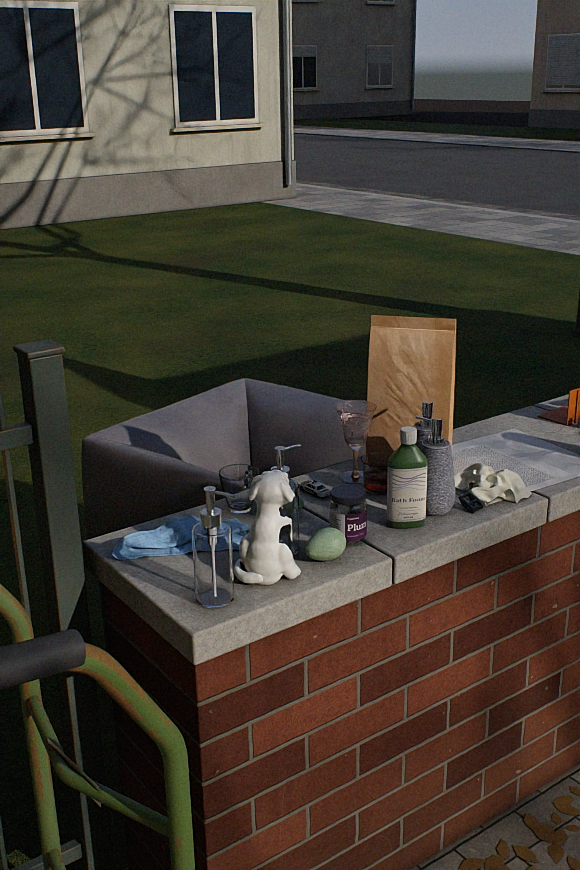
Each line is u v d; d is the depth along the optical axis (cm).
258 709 171.6
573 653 228.7
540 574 211.5
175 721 172.2
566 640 225.3
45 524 175.3
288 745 178.9
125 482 257.8
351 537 180.4
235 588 167.6
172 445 277.2
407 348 206.5
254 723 172.0
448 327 204.8
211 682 163.2
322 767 186.4
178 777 101.6
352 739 189.4
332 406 289.4
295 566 169.7
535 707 225.5
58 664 84.1
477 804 222.5
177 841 104.6
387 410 210.0
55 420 169.0
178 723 171.3
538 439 231.5
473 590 198.9
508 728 221.2
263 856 183.5
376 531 187.3
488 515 193.1
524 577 208.3
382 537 184.9
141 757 190.4
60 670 84.6
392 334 207.5
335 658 179.8
